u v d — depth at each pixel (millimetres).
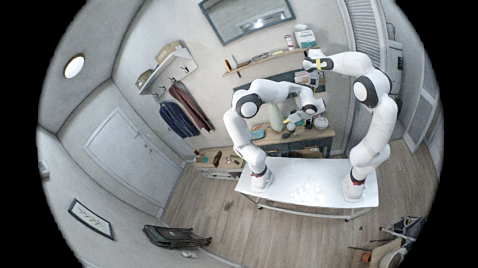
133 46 838
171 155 2519
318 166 776
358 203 439
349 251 493
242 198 1617
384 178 725
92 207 369
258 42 746
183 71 1048
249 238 1150
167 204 2101
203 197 1905
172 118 1597
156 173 2103
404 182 437
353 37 432
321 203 590
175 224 1658
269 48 762
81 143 761
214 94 1214
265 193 833
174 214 1839
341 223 785
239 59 887
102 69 824
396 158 699
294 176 822
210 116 1471
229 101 1239
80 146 737
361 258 284
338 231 743
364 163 342
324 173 716
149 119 1901
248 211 1434
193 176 2407
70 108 477
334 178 650
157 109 1623
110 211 623
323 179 691
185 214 1762
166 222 1747
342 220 802
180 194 2174
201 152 2061
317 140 906
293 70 838
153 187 1960
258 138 1163
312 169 786
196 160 1858
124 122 1599
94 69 632
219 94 1201
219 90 1164
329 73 745
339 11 339
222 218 1493
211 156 1858
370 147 305
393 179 610
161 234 878
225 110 1344
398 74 513
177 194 2208
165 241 753
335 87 806
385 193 613
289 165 907
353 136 1013
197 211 1731
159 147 2270
